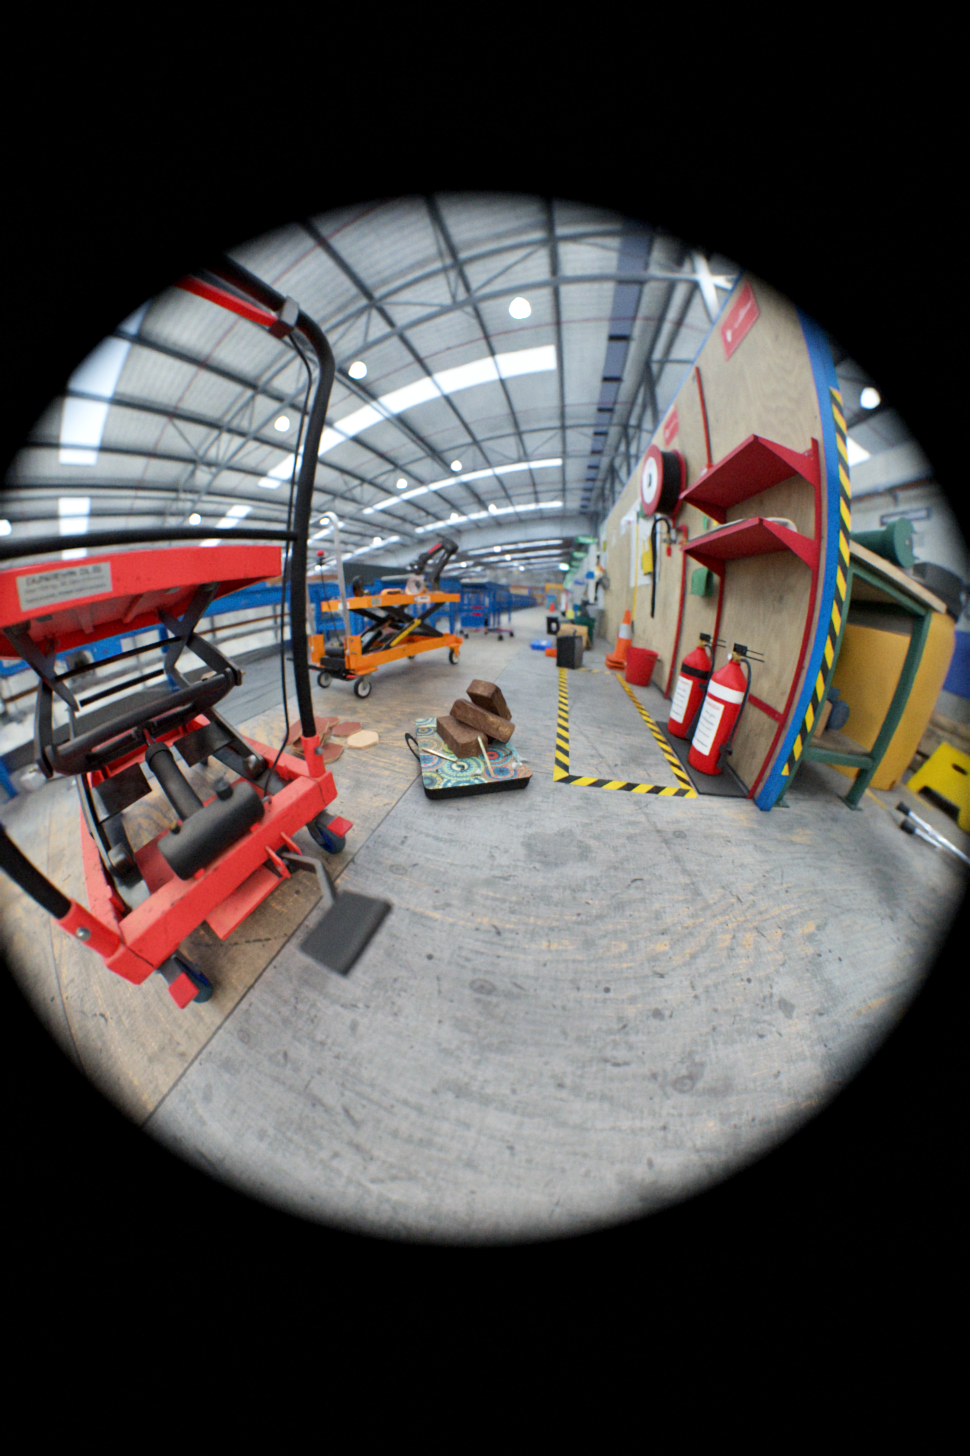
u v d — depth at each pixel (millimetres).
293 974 280
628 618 2099
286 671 2054
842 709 495
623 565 2898
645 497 1344
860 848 291
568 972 321
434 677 1819
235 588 438
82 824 197
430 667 2060
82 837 177
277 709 1314
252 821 323
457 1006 278
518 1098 144
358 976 307
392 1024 241
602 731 1142
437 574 1802
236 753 571
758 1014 141
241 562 303
